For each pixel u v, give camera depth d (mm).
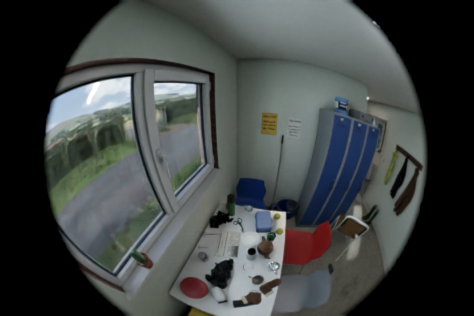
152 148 519
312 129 1493
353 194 1185
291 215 1852
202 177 1059
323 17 200
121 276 173
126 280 184
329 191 1302
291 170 1832
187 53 538
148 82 400
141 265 303
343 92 1098
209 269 677
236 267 707
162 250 476
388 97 579
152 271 338
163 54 384
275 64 1278
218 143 1232
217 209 1307
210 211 1198
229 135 1521
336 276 641
